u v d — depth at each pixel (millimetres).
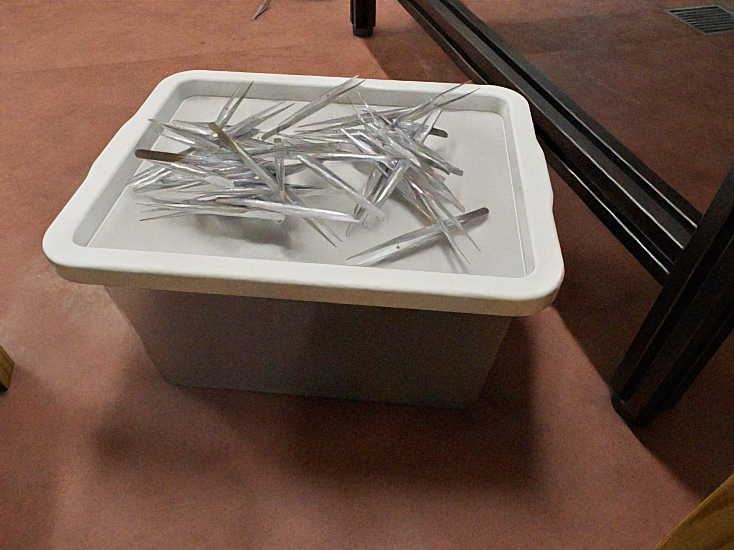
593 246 811
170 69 1193
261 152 530
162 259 450
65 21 1368
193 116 656
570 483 561
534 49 1283
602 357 671
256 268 444
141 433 594
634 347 565
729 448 589
